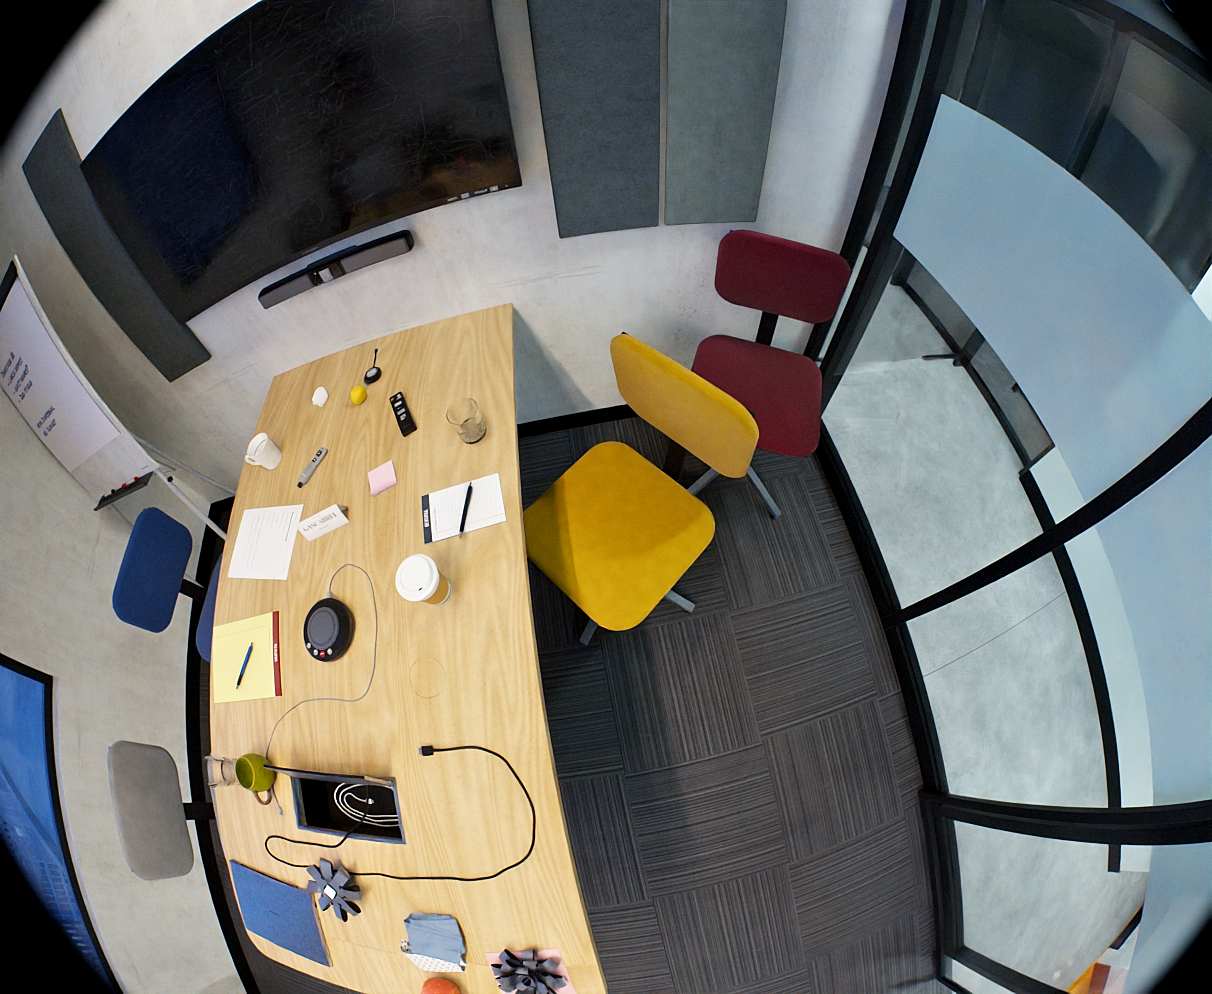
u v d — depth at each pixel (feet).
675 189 3.316
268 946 1.179
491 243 3.526
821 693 4.481
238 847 1.630
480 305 4.129
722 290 4.386
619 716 4.479
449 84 1.943
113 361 2.495
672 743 4.314
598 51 2.088
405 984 1.316
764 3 1.739
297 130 1.761
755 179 3.284
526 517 3.876
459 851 1.928
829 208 3.679
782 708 4.435
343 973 1.248
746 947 2.984
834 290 3.816
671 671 4.711
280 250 2.550
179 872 1.251
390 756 2.205
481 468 3.219
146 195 1.338
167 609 2.945
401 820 1.993
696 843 3.729
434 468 3.234
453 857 1.904
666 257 4.077
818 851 3.544
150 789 1.506
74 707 1.547
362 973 1.293
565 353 5.031
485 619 2.668
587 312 4.547
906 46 1.850
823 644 4.763
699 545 3.717
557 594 5.183
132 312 2.204
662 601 5.114
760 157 3.074
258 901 1.382
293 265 2.960
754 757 4.184
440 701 2.403
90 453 2.234
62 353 1.326
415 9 1.339
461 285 3.848
